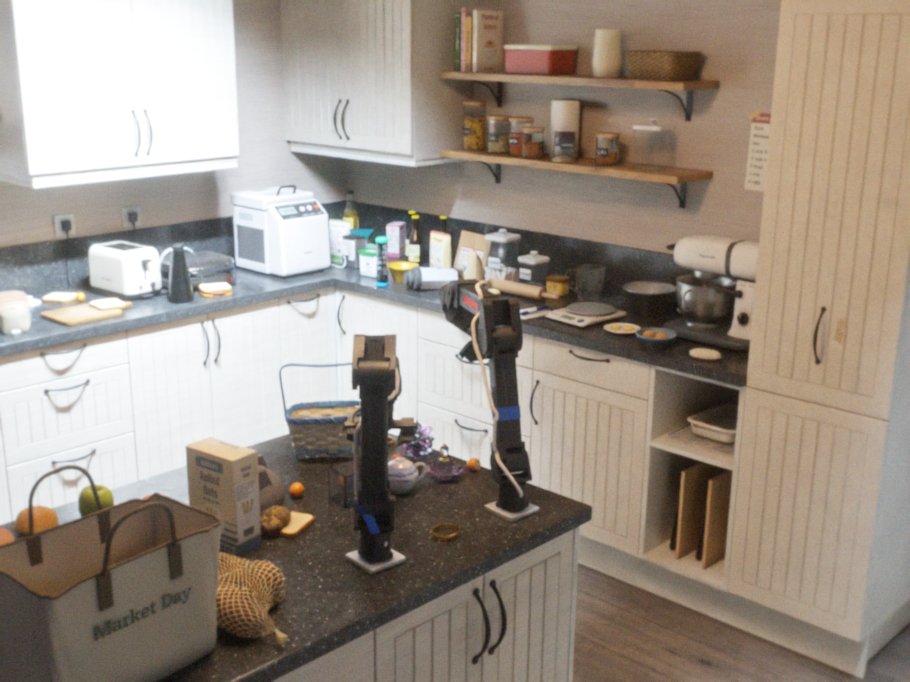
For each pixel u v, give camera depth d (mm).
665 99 4123
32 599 1613
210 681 1816
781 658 3562
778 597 3525
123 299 4273
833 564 3366
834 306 3195
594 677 3451
